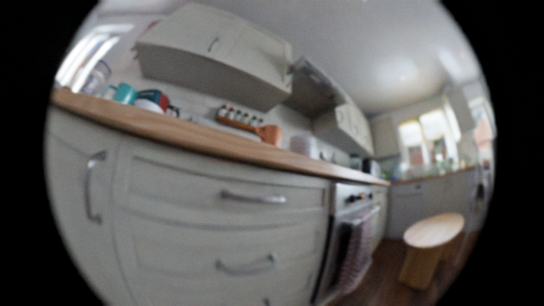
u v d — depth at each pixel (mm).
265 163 260
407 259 327
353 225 342
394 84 1258
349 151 1713
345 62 1268
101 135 99
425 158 1181
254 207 266
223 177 238
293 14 811
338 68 1398
